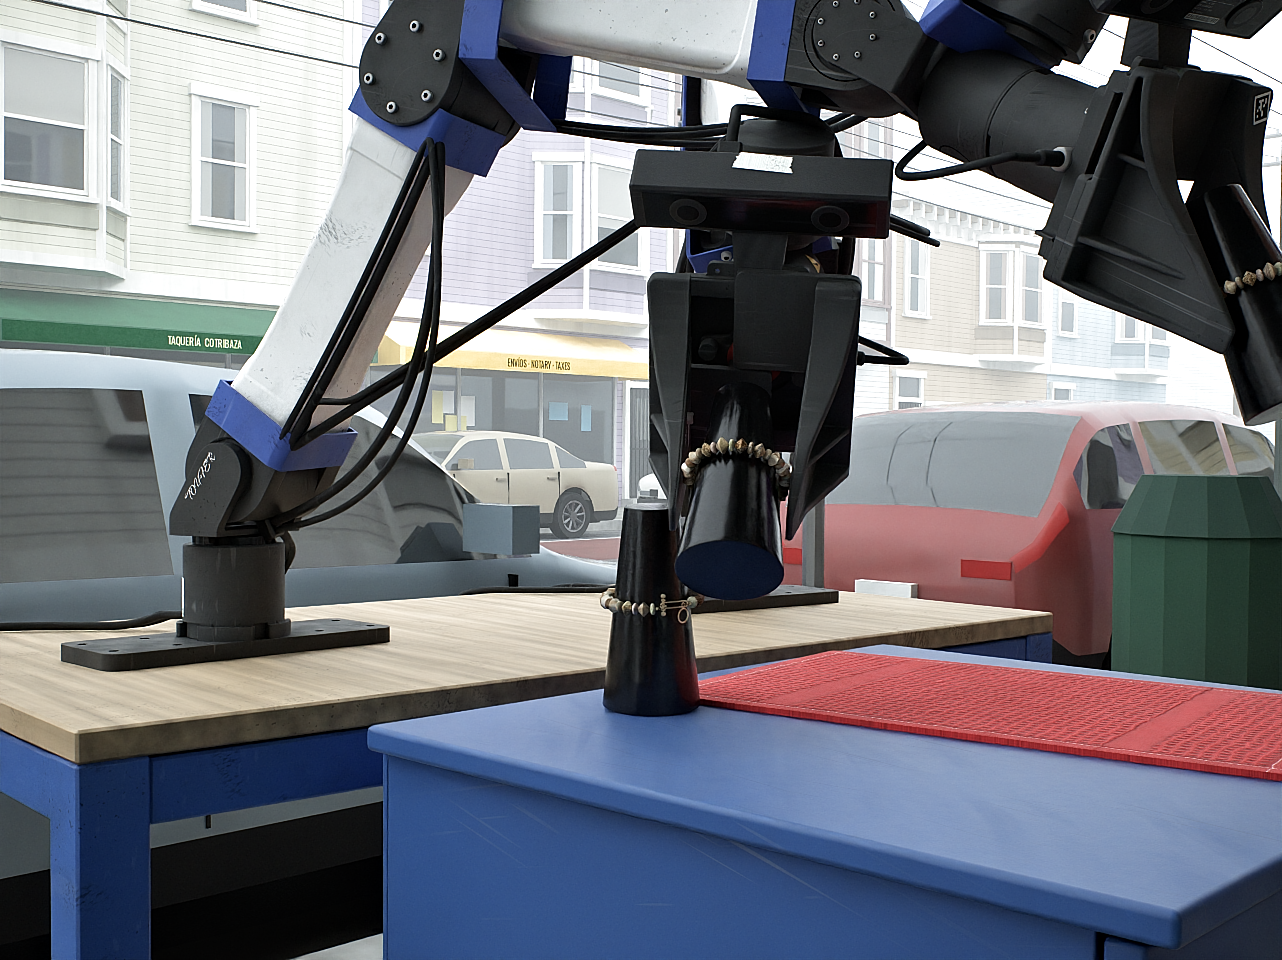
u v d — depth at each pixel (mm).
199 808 700
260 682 798
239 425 871
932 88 726
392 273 863
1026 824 508
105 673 824
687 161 698
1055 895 437
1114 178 639
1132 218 641
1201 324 623
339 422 854
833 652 914
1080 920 431
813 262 810
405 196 817
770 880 526
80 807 660
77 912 661
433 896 661
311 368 866
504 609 1170
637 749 630
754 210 694
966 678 814
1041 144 679
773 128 781
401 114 815
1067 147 661
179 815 693
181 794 694
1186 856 469
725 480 656
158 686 782
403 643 962
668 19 775
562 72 880
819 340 691
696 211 699
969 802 539
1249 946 486
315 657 895
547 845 608
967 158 727
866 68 719
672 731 670
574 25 796
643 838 569
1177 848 478
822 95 786
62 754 671
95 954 666
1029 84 693
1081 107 671
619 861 578
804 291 701
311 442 874
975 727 669
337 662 875
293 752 733
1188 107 656
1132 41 655
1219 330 618
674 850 558
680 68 788
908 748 636
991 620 1125
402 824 676
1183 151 671
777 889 523
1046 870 452
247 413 869
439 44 805
